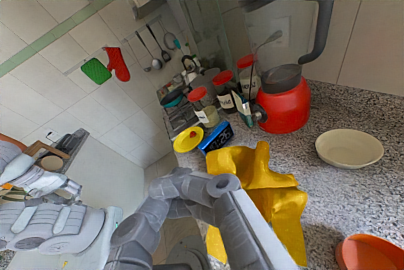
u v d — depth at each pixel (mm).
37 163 1009
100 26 1108
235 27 624
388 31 261
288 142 418
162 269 721
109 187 1364
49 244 431
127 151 1867
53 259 748
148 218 80
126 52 1262
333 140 349
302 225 282
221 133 487
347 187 290
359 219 253
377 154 275
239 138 518
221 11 642
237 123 579
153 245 77
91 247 508
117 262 58
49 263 727
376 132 332
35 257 698
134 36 1216
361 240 230
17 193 739
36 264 688
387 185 266
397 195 252
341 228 256
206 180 73
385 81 305
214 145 490
